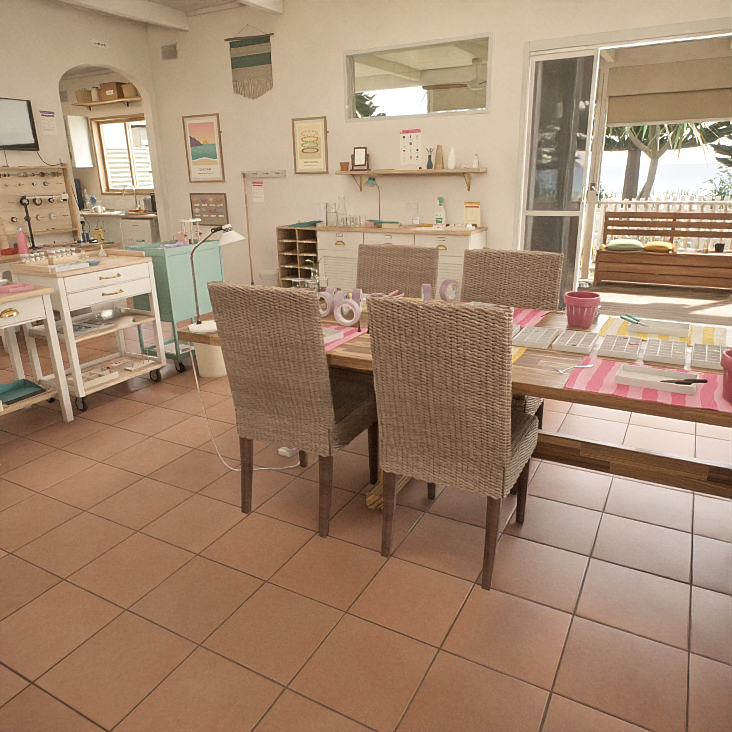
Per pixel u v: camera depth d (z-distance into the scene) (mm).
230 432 3251
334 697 1603
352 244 5302
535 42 4500
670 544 2211
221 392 3845
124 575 2111
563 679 1642
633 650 1734
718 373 1819
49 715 1569
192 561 2177
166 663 1727
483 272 2828
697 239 6723
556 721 1519
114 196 8258
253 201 6234
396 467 2076
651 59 6411
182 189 6671
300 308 1975
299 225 5671
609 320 2455
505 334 1674
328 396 2128
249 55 5725
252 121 5952
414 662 1710
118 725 1536
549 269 2665
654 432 3131
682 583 2005
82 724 1541
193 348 4350
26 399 3307
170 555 2215
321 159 5679
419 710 1558
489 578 1984
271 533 2335
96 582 2078
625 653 1724
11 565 2179
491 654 1732
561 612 1888
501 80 4699
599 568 2089
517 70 4621
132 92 7333
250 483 2466
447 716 1539
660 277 6539
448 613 1895
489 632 1814
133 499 2603
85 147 8105
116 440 3185
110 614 1924
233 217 6429
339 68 5336
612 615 1870
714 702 1561
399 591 1999
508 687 1621
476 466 1919
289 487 2672
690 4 3981
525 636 1795
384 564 2140
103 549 2260
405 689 1622
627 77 6572
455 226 4898
